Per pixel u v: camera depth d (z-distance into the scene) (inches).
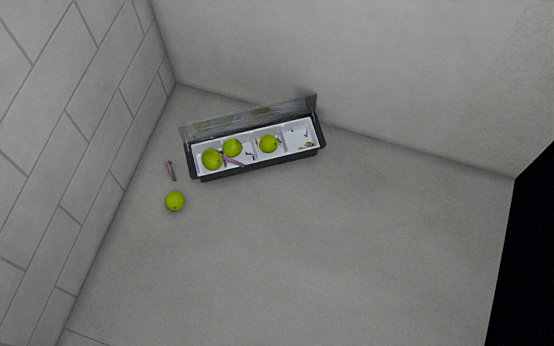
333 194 76.67
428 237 73.92
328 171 78.06
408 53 60.04
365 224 74.85
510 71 56.90
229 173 76.82
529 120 63.44
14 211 51.61
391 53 61.04
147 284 72.17
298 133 79.76
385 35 58.60
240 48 70.12
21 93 47.37
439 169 77.83
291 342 68.89
